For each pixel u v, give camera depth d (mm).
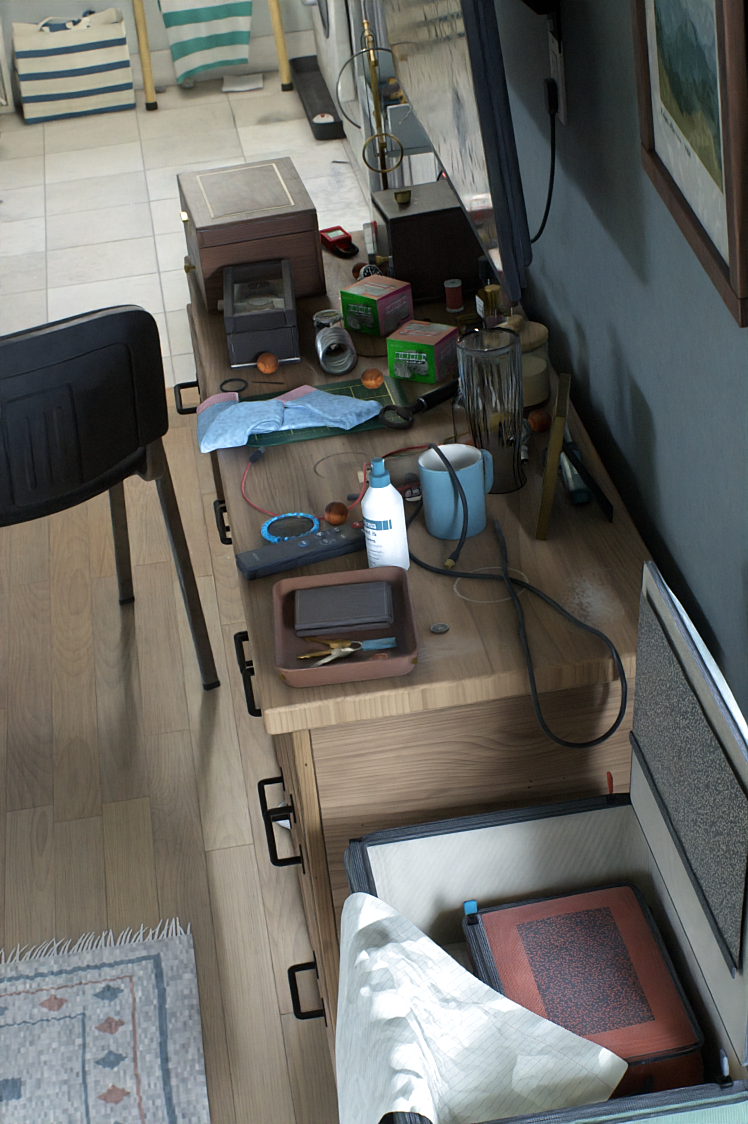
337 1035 2491
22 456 3963
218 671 4449
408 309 3573
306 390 3377
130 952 3691
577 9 2927
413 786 2719
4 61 7840
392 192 3669
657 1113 2167
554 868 2654
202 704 4348
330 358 3478
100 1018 3553
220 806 4040
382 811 2730
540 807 2624
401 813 2734
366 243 3860
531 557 2878
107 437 4041
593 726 2712
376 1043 2307
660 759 2402
